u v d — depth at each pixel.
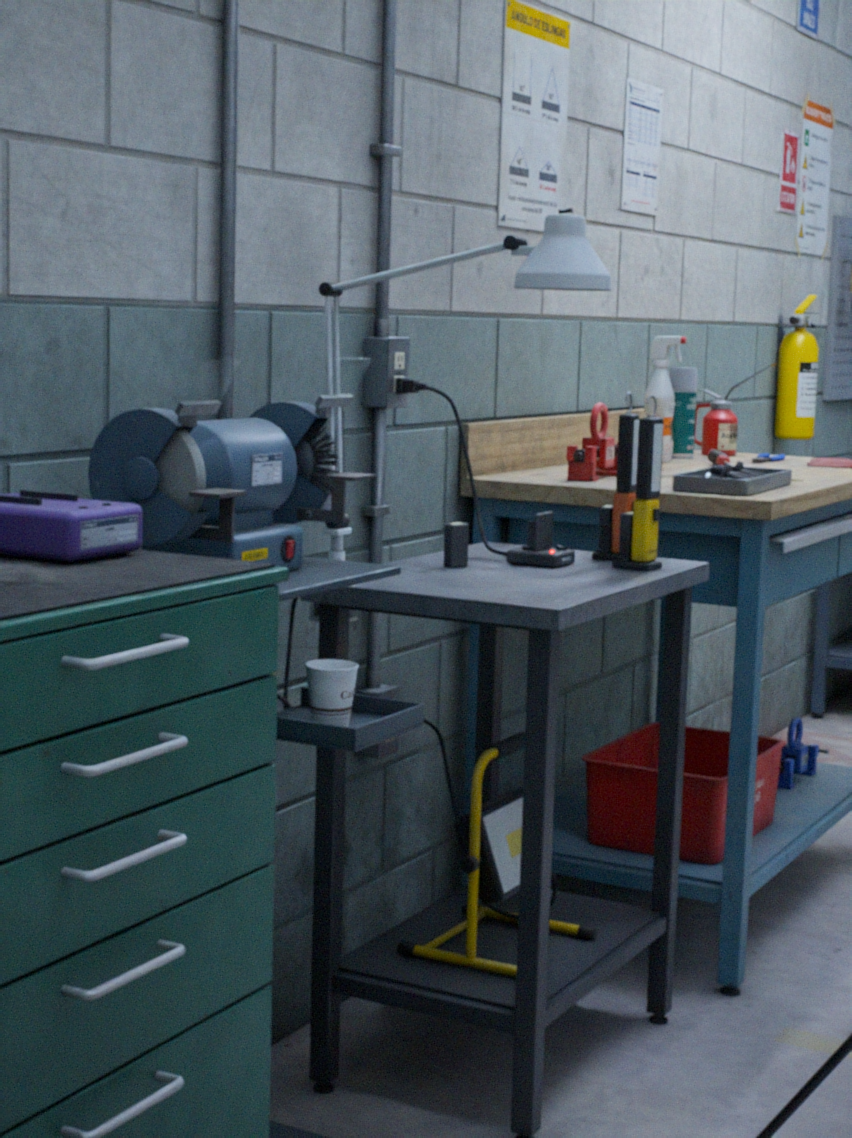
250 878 1.982
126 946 1.791
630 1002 3.218
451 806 3.486
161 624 1.794
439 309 3.260
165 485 2.225
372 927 3.246
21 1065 1.663
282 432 2.420
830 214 5.390
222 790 1.918
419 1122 2.713
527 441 3.593
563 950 2.891
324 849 2.748
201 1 2.549
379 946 2.885
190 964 1.894
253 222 2.712
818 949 3.521
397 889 3.318
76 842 1.706
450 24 3.200
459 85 3.251
